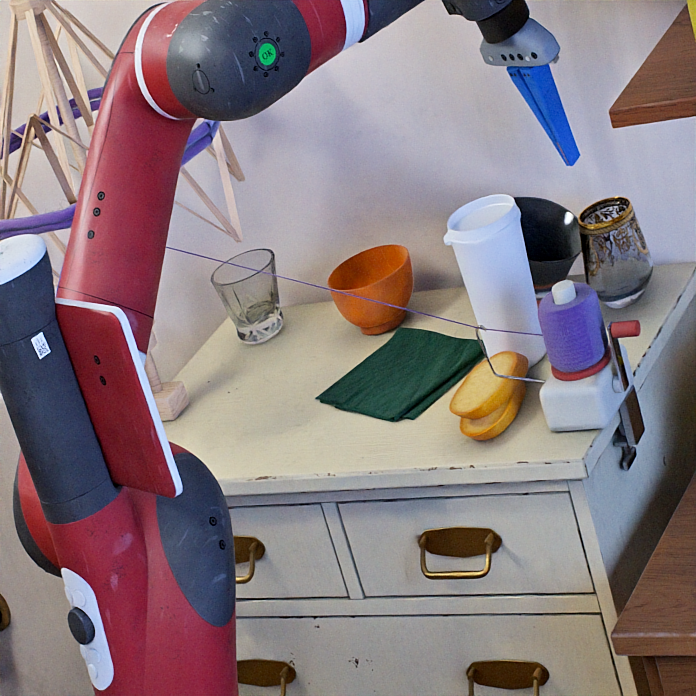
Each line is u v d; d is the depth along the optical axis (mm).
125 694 1985
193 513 1993
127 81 2173
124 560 1958
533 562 2451
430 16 2706
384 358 2719
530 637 2501
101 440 1932
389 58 2762
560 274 2629
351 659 2654
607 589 2415
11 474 3439
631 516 2471
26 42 3039
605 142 2664
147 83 2153
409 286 2782
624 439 2431
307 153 2889
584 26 2609
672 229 2671
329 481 2520
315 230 2938
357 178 2867
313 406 2684
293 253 2973
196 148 2579
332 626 2645
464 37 2696
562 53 2639
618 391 2373
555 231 2696
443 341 2690
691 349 2649
